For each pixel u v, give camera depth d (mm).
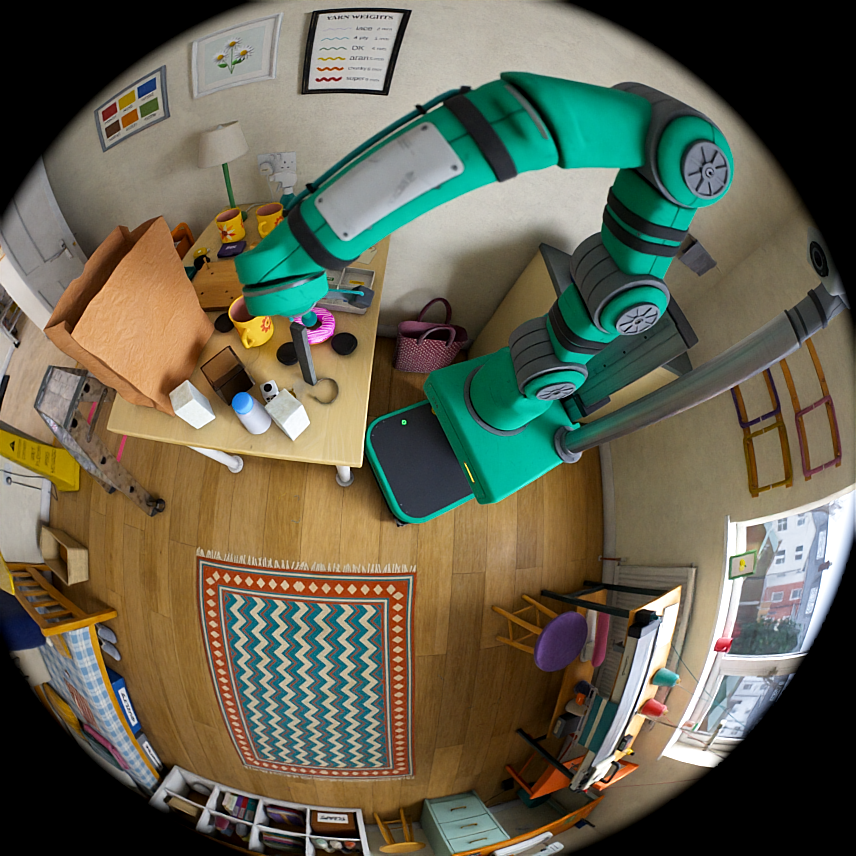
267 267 200
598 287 235
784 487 385
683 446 1067
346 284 694
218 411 538
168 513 1127
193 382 542
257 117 416
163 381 451
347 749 865
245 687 909
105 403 1170
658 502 1191
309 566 1224
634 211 139
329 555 1260
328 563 1247
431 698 1086
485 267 1122
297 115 449
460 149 116
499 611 1240
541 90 62
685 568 844
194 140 407
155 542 1057
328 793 649
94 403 832
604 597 1224
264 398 539
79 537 870
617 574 1303
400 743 934
